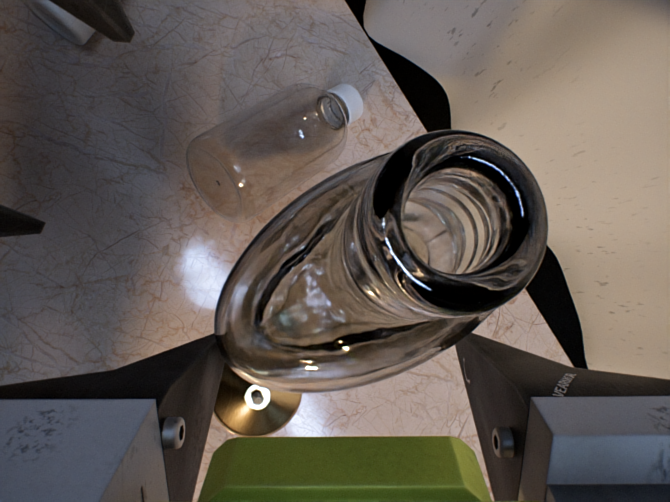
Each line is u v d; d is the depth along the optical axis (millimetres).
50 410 97
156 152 393
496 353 133
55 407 98
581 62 277
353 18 428
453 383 423
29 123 378
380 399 412
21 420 94
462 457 68
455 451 68
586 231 387
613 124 287
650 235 337
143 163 391
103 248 382
